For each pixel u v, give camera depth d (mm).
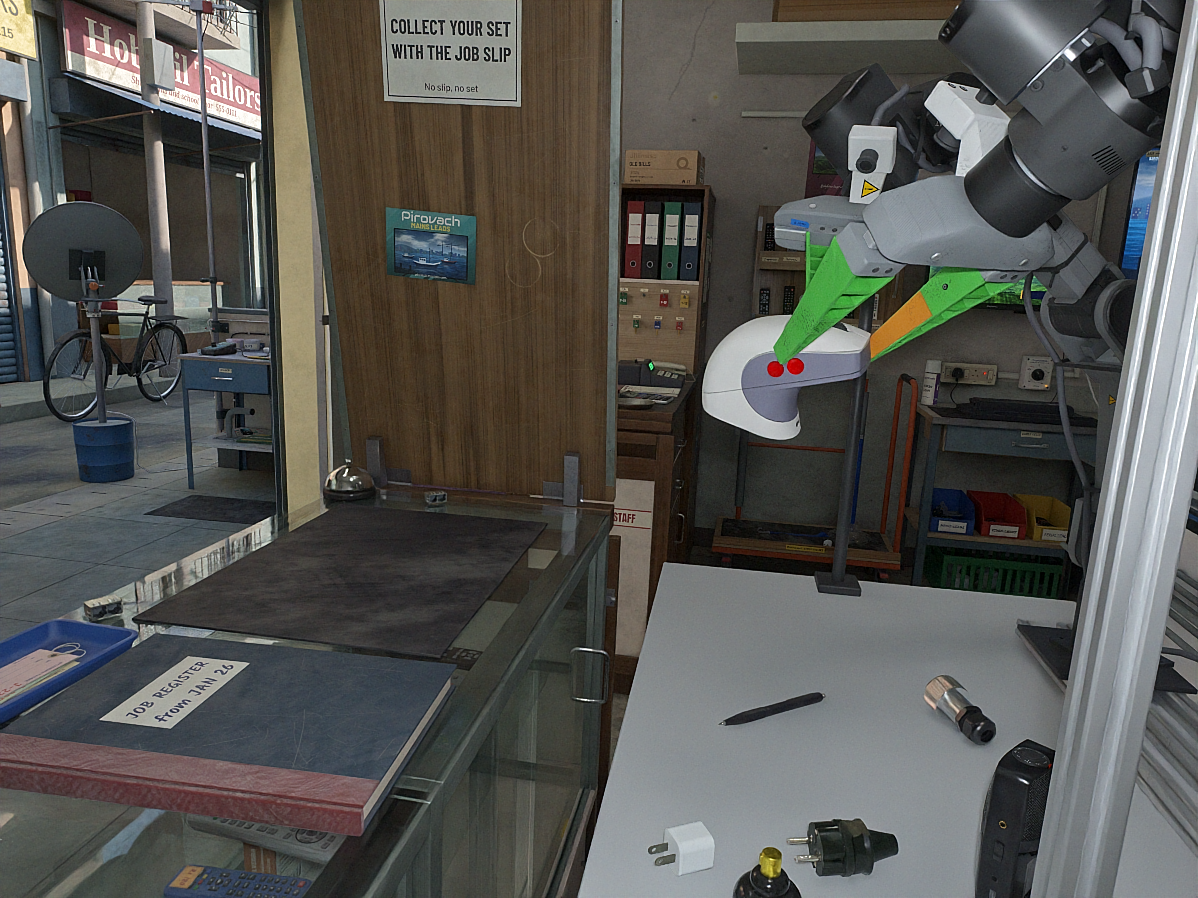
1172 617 1715
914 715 839
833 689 886
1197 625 1521
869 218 453
